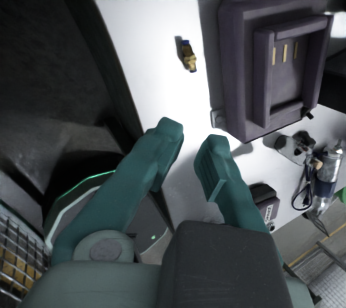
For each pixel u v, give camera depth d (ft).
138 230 4.083
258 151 1.589
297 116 1.376
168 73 1.015
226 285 0.195
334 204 10.946
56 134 3.524
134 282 0.234
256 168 1.667
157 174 0.441
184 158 1.274
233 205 0.450
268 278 0.217
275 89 1.177
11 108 3.207
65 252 0.287
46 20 3.023
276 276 0.222
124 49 0.892
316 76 1.175
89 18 2.182
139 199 0.372
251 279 0.208
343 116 1.970
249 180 1.689
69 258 0.294
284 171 1.886
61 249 0.285
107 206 0.332
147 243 4.350
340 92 1.340
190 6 0.947
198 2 0.956
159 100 1.048
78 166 3.710
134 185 0.377
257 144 1.549
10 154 3.416
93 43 2.597
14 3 2.915
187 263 0.195
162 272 0.234
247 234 0.243
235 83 1.068
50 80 3.230
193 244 0.208
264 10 0.946
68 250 0.286
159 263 6.129
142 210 3.922
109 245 0.287
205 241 0.216
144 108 1.030
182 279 0.185
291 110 1.260
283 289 0.216
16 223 3.399
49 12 3.012
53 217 3.314
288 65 1.149
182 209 1.454
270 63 0.968
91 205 0.324
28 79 3.149
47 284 0.213
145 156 0.436
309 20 1.004
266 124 1.128
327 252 11.650
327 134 1.971
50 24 3.044
